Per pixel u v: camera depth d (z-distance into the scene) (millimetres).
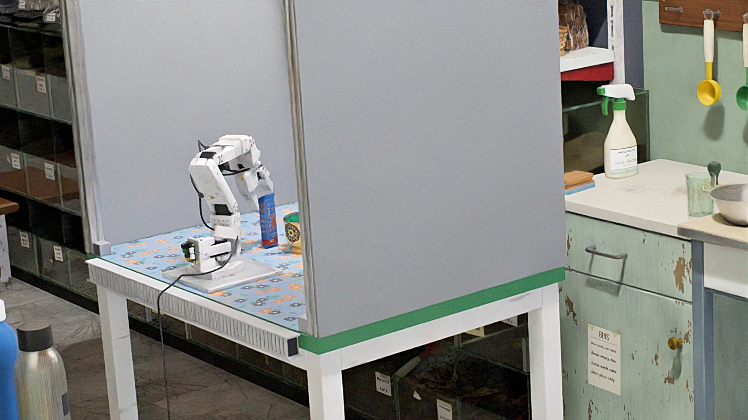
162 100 3790
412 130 3124
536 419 3503
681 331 3768
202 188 3440
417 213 3162
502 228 3297
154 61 3762
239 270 3479
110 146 3729
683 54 4205
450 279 3238
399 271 3159
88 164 3677
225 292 3380
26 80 6210
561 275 3423
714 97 4105
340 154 3033
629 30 4337
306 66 2959
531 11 3253
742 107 4012
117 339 3753
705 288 3586
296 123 2995
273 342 3137
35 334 2327
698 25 4125
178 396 5256
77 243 6543
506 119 3259
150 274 3536
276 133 3989
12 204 6437
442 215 3200
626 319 3902
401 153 3117
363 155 3065
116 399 3784
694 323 3624
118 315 3744
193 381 5383
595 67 4334
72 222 6613
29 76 6183
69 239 6520
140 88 3751
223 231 3467
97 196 3695
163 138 3807
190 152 3855
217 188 3424
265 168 3596
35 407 2340
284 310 3244
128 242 3792
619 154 4133
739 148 4120
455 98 3174
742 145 4111
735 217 3523
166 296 3425
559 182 3370
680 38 4203
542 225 3361
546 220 3365
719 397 3808
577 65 4285
